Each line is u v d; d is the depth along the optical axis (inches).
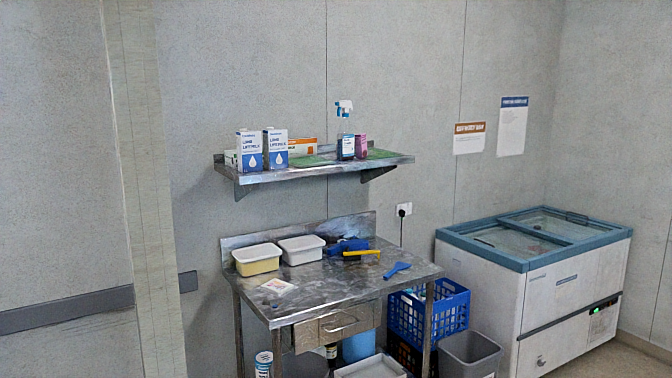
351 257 89.89
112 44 55.73
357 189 101.43
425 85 105.50
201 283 86.81
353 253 89.69
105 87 71.80
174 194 80.76
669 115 107.10
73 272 74.83
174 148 79.16
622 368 113.01
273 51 84.87
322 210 97.73
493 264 99.15
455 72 109.51
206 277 87.09
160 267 64.30
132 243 61.72
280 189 91.47
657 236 112.59
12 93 65.83
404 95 102.91
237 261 84.40
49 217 71.44
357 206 102.39
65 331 76.03
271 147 75.78
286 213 93.31
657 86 108.50
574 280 104.66
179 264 83.82
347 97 95.23
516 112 123.78
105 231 76.10
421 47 102.65
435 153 111.50
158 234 63.22
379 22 95.57
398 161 87.61
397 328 108.35
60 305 74.00
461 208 120.39
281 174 75.19
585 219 122.32
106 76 71.57
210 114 81.19
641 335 118.84
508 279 96.11
